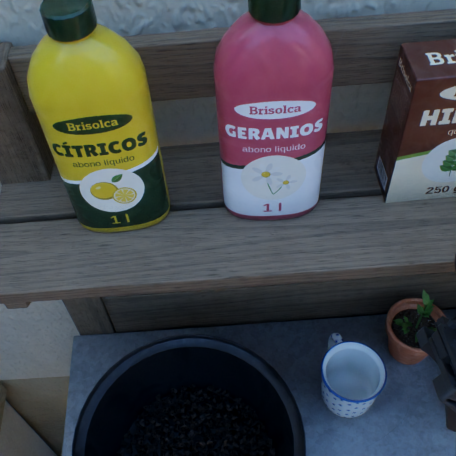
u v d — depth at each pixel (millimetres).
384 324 960
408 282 908
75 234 636
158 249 616
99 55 466
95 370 949
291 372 922
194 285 597
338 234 610
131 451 854
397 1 592
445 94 513
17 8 582
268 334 965
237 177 577
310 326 968
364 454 839
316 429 866
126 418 871
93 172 554
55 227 644
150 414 888
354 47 575
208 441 843
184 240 621
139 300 920
